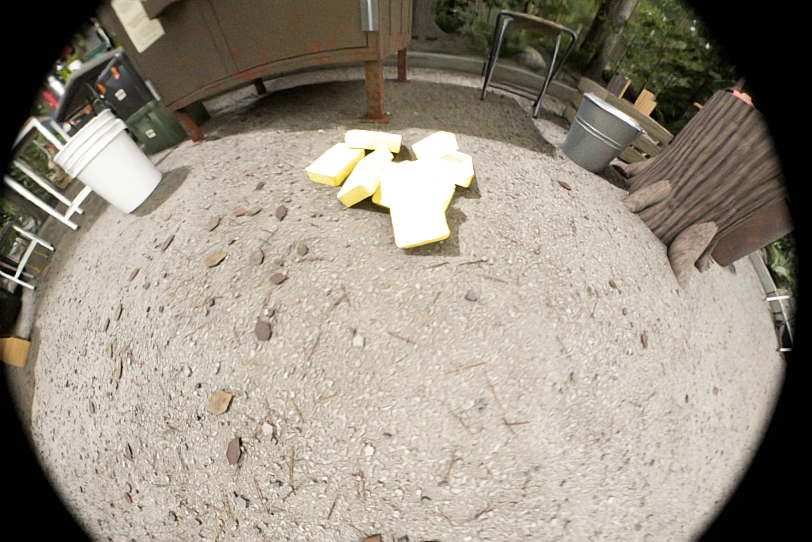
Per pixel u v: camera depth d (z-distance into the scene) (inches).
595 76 60.10
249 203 15.76
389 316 11.14
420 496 6.90
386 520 6.27
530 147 20.50
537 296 11.55
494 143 20.21
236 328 10.70
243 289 11.90
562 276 12.10
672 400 6.95
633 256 13.13
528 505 6.07
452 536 5.68
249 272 12.49
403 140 19.81
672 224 12.25
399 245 12.11
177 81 13.66
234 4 7.57
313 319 11.05
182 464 6.38
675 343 8.98
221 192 16.96
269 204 15.52
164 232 14.93
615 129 12.81
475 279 12.14
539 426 8.12
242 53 12.92
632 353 9.18
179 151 25.40
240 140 22.69
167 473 5.78
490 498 6.58
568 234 13.84
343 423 8.62
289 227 14.21
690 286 11.42
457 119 23.13
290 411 8.77
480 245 13.31
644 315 10.46
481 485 6.98
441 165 13.57
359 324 10.93
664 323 9.94
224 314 11.08
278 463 7.44
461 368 9.69
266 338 10.36
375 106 20.67
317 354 10.17
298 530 5.67
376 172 13.16
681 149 8.74
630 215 15.89
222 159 20.55
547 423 8.14
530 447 7.65
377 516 6.38
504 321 10.89
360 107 25.23
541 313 11.03
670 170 10.86
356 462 7.74
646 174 14.86
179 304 11.31
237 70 14.74
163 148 28.60
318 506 6.50
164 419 7.45
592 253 13.15
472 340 10.46
